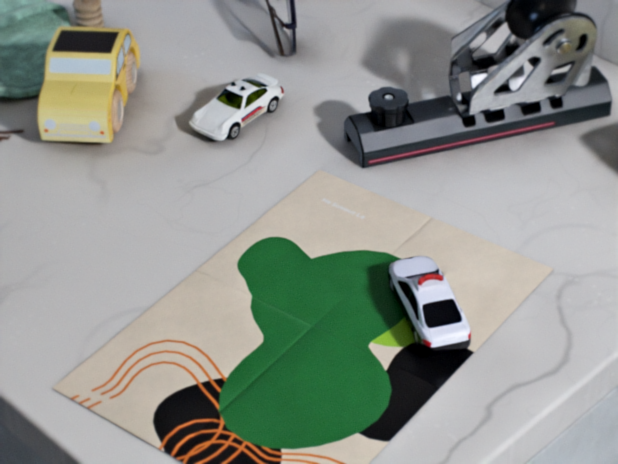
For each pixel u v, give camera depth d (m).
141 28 1.082
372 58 1.043
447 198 0.918
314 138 0.970
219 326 0.831
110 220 0.909
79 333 0.831
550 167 0.939
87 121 0.949
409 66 1.034
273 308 0.842
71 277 0.869
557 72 1.023
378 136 0.938
